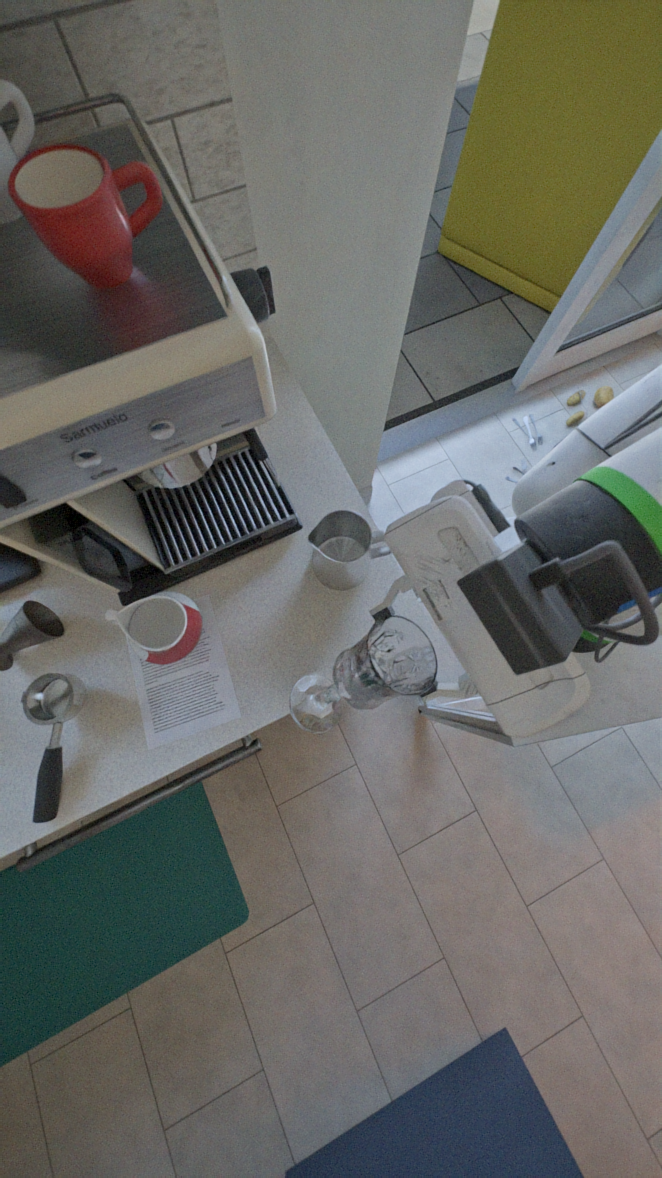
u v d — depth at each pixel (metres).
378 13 0.420
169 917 1.208
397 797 1.308
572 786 1.320
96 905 1.216
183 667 0.538
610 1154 1.068
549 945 1.197
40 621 0.545
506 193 1.636
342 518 0.509
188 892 1.227
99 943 1.189
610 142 1.355
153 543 0.538
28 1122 1.081
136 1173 1.054
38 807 0.466
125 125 0.337
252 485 0.555
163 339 0.272
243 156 0.475
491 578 0.223
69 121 0.386
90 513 0.372
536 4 1.230
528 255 1.757
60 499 0.330
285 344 0.747
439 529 0.316
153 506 0.578
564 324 1.431
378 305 0.763
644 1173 1.058
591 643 0.674
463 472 1.650
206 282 0.287
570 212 1.558
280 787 1.315
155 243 0.298
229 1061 1.119
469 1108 0.993
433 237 2.033
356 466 1.316
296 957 1.187
